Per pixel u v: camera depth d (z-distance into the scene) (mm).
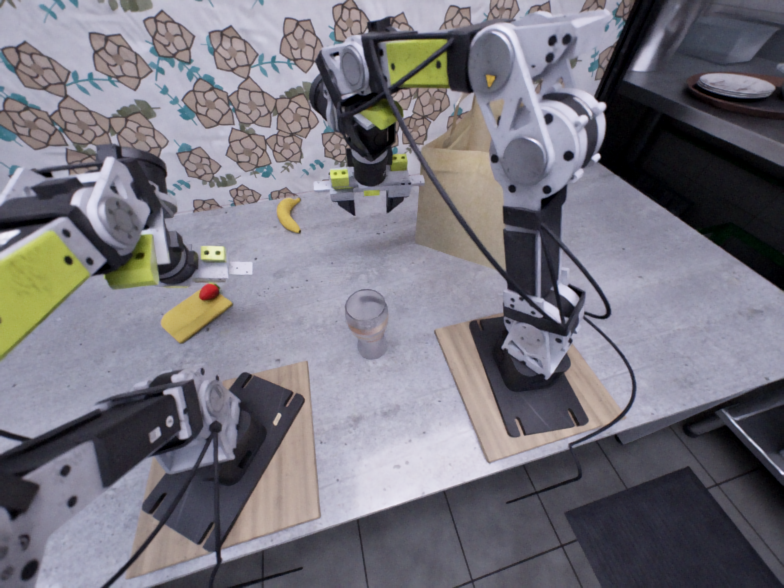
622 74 848
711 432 1118
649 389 507
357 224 812
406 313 620
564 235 764
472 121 732
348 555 920
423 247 748
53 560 384
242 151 778
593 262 701
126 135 690
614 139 1689
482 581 877
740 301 620
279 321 614
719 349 552
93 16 547
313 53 668
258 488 420
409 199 883
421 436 468
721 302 619
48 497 173
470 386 507
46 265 192
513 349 447
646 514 962
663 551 905
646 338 570
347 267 709
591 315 380
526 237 322
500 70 243
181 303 647
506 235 339
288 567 906
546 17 256
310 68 686
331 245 760
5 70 569
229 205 876
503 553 915
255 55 645
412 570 895
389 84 340
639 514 963
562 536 937
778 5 1109
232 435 381
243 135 752
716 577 867
